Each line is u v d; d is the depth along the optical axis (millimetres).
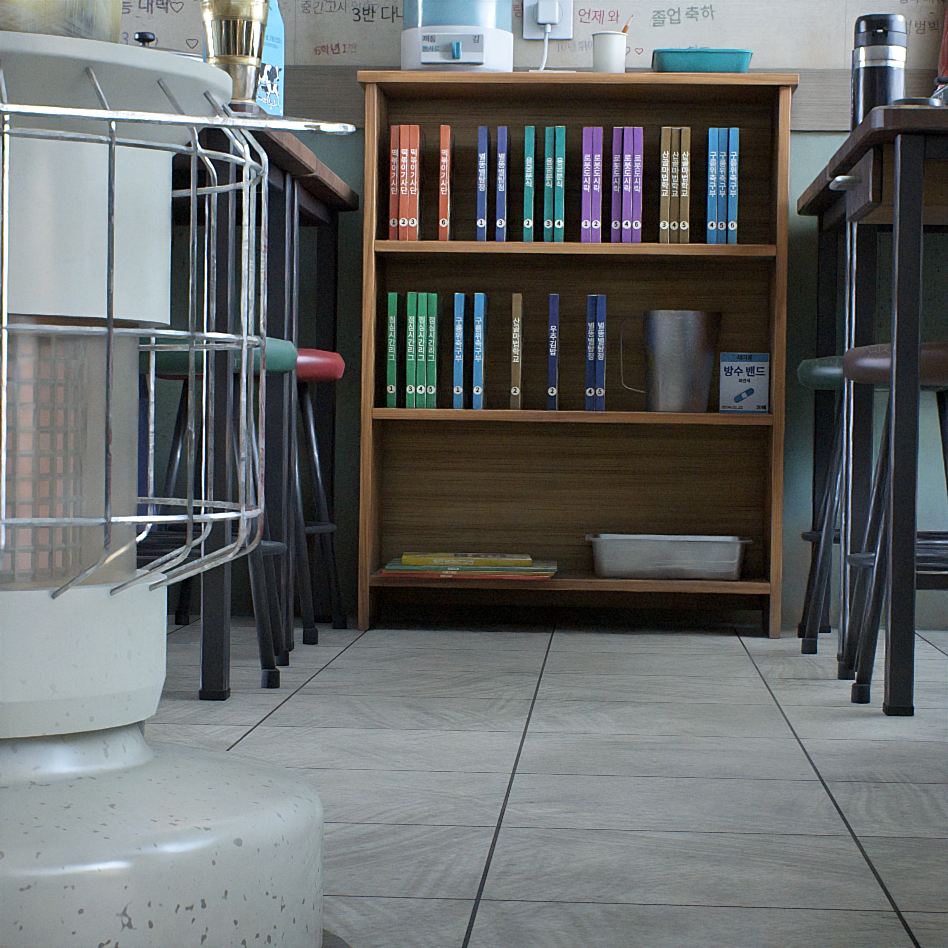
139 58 1257
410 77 3722
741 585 3723
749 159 3898
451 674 3140
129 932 1197
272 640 2963
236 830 1257
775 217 3742
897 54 3197
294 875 1305
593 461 3926
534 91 3804
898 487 2759
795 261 3918
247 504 1435
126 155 1301
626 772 2293
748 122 3896
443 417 3745
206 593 2812
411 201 3760
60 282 1266
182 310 3983
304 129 1233
